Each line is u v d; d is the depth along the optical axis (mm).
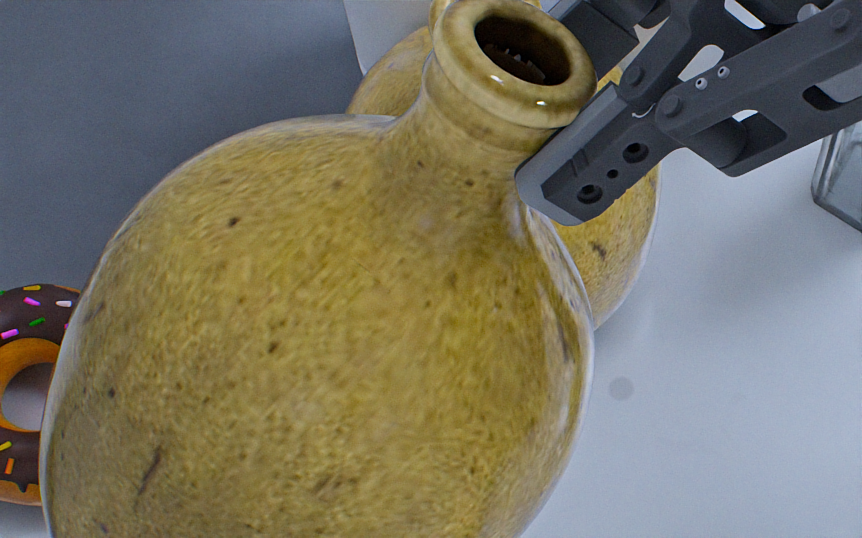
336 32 837
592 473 744
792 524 741
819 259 802
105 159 795
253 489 396
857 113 350
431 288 397
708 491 745
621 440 752
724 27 369
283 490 395
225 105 813
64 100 807
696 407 762
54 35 823
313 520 400
